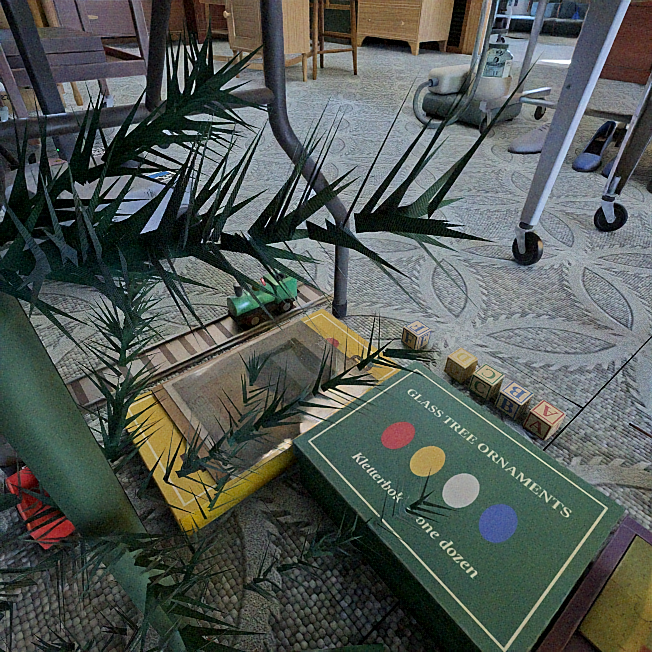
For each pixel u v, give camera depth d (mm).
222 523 494
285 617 422
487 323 797
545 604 356
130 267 95
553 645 401
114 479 171
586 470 557
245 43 2554
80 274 94
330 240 72
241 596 436
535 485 441
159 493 522
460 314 818
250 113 2045
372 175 1398
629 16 2797
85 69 1313
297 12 2471
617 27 676
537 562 382
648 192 1330
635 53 2848
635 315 825
